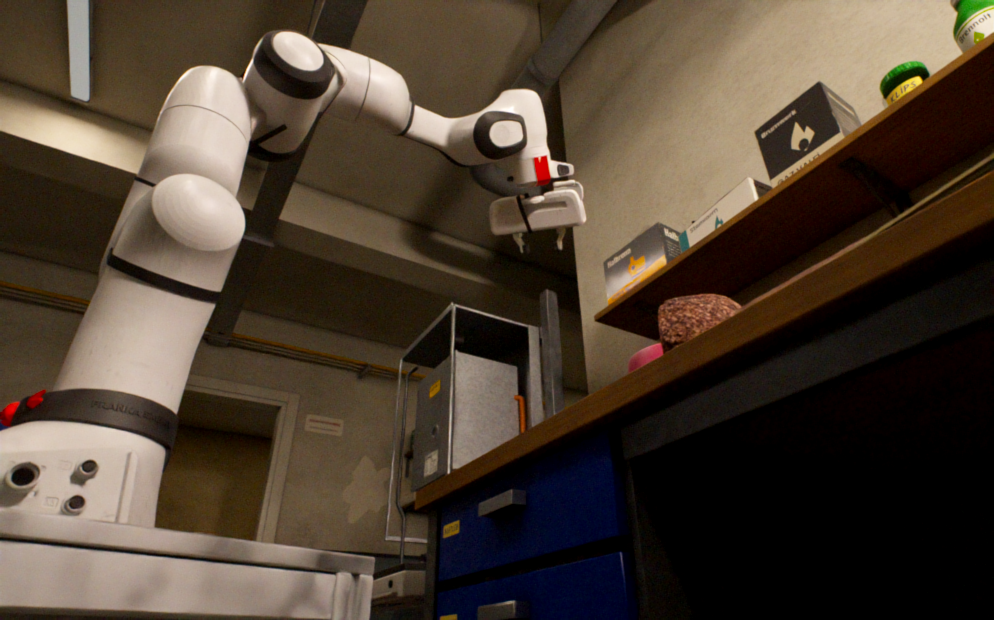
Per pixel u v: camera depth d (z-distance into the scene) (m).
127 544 0.398
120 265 0.594
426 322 4.293
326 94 0.912
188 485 5.792
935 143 0.968
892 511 0.963
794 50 1.396
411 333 4.432
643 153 1.822
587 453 0.731
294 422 3.913
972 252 0.420
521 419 1.646
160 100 2.571
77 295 3.575
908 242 0.436
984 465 0.872
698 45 1.721
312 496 3.775
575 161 2.184
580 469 0.735
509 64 2.449
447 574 0.966
